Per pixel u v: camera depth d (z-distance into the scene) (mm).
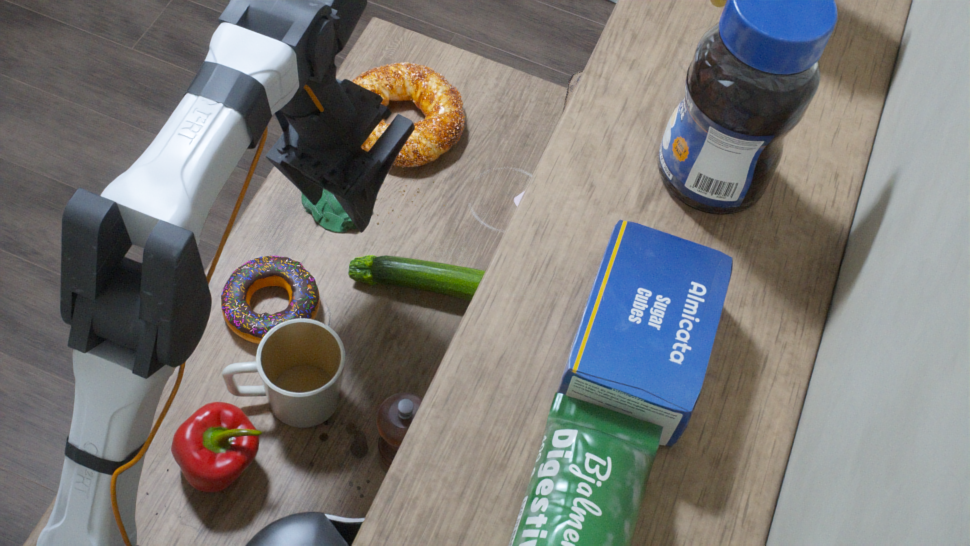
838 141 826
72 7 2608
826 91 852
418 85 1363
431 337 1219
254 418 1149
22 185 2329
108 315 809
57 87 2476
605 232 762
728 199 758
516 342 709
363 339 1210
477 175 1344
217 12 2641
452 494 651
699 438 685
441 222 1302
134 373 818
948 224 530
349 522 882
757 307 740
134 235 813
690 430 687
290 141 1046
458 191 1329
